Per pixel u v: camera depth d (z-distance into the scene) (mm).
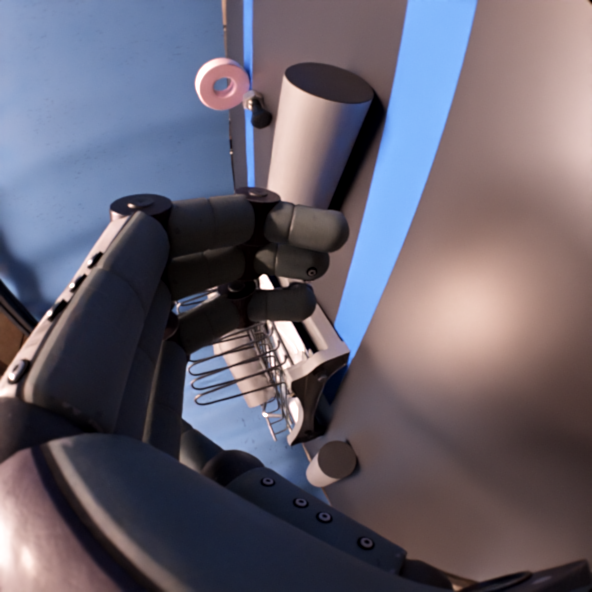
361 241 197
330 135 137
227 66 281
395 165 141
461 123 94
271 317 100
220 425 720
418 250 146
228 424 725
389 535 281
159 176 517
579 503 66
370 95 127
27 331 562
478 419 127
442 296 137
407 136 125
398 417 209
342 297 252
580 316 69
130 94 370
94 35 274
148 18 293
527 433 96
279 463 670
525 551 91
